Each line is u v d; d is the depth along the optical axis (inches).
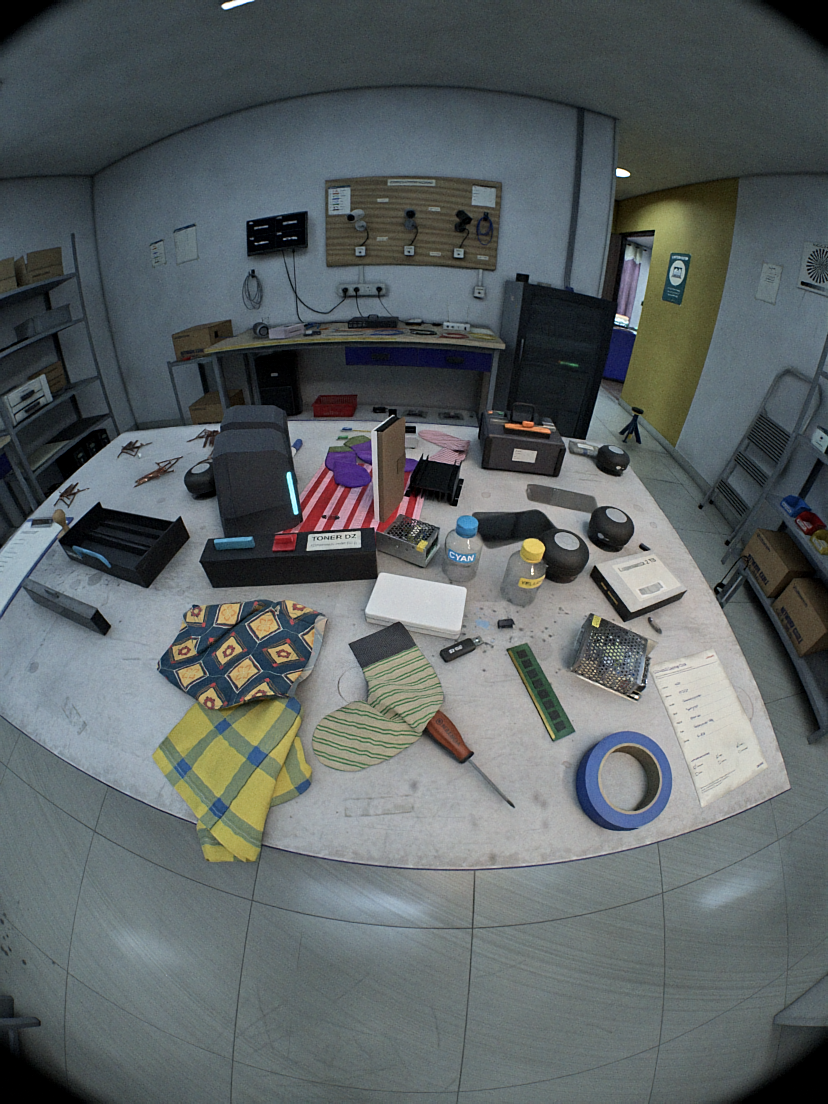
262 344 71.23
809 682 35.78
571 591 20.31
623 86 24.18
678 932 17.85
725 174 40.31
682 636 17.55
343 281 80.41
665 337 100.52
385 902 25.91
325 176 59.66
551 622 18.64
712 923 16.97
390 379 99.57
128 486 28.15
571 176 54.53
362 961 20.32
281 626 17.32
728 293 63.03
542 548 17.60
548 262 72.47
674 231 77.08
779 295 44.66
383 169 58.63
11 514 59.86
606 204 57.93
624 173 71.48
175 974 14.32
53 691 12.95
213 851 9.11
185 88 24.29
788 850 19.90
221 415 93.63
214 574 18.89
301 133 49.96
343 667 16.46
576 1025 11.61
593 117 40.19
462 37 20.33
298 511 22.58
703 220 60.79
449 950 21.54
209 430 36.25
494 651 17.32
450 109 45.26
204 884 24.49
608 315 62.27
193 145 47.11
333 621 18.44
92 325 75.57
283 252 74.18
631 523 22.17
